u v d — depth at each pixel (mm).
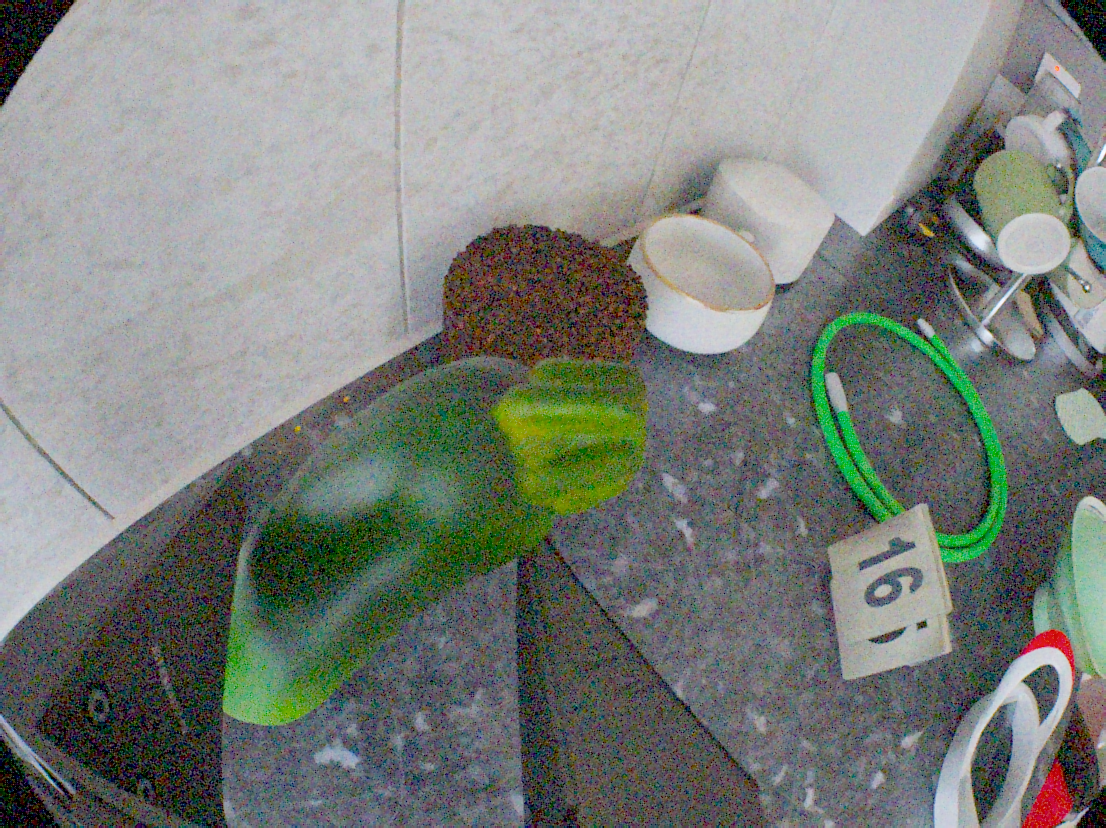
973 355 436
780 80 380
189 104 121
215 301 190
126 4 68
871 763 220
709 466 306
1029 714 219
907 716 236
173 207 145
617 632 72
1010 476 357
